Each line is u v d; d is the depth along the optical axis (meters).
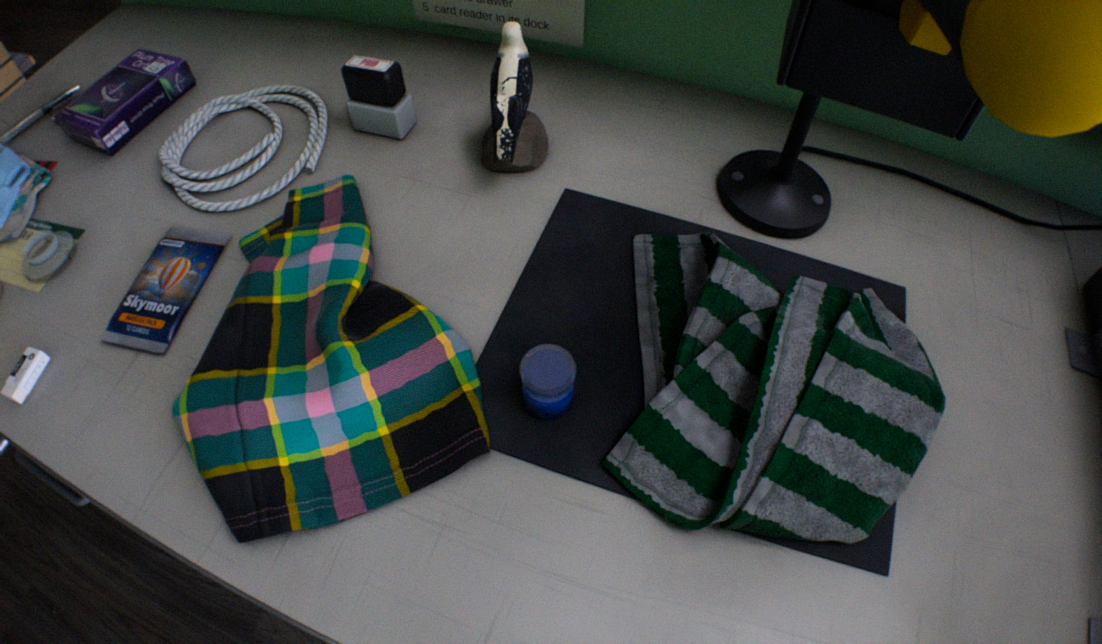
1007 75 0.084
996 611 0.300
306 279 0.409
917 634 0.296
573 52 0.604
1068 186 0.494
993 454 0.356
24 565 1.102
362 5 0.638
